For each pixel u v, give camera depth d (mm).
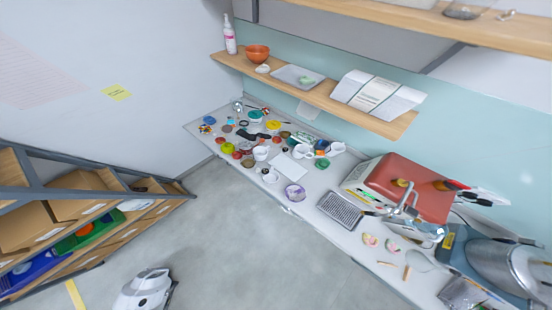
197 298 1114
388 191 550
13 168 457
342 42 513
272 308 1096
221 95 1059
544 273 457
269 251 1293
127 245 1287
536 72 329
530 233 624
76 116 594
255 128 1034
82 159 718
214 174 1687
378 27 429
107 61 532
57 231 628
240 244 1315
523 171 476
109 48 511
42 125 547
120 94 636
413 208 481
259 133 987
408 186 493
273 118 1095
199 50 718
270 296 1132
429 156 636
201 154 1527
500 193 573
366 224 706
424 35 387
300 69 651
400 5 292
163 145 1053
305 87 589
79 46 464
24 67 426
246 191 1587
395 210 449
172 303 1096
